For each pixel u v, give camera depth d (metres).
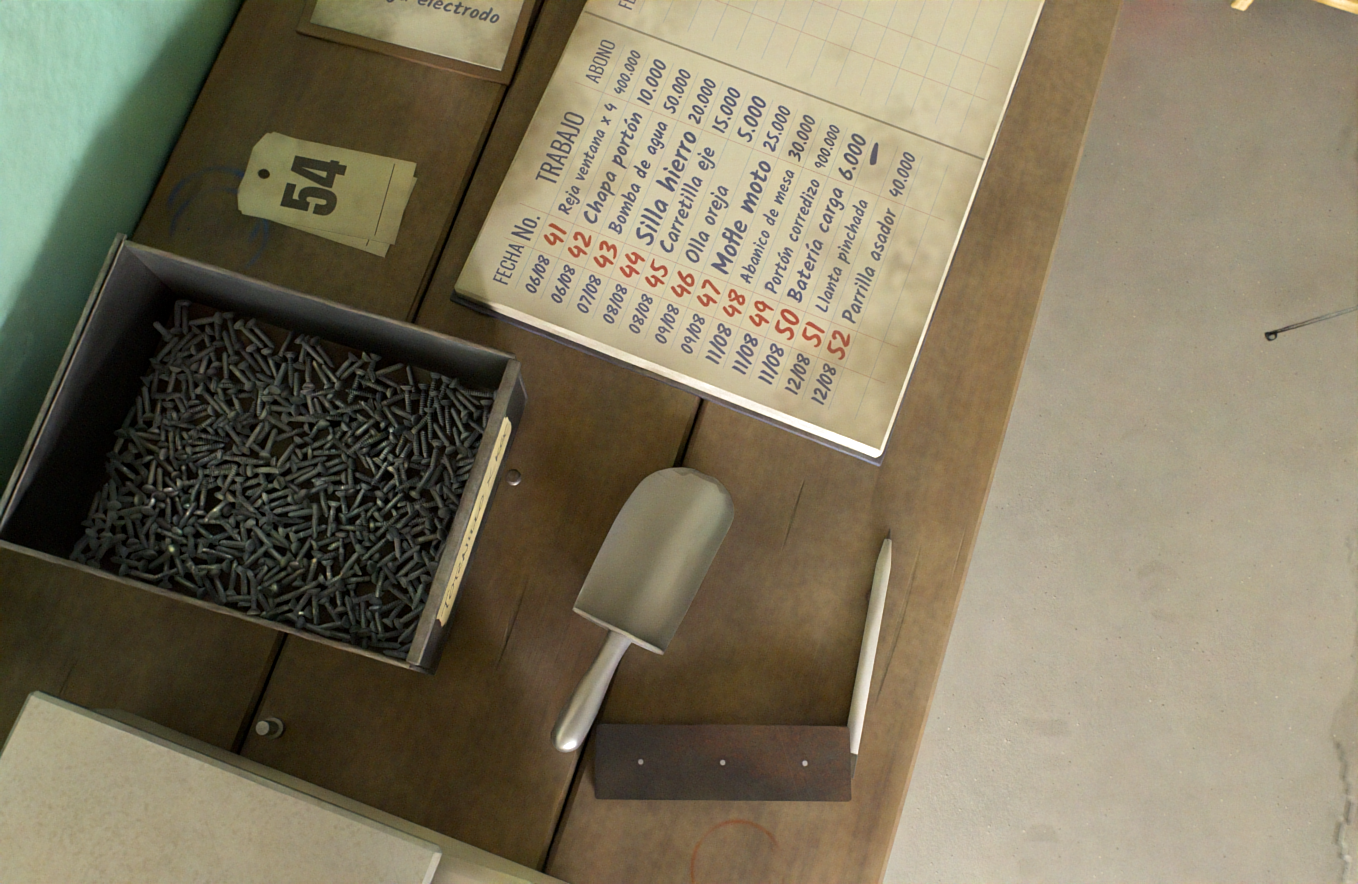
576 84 0.757
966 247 0.760
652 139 0.751
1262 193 1.768
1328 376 1.707
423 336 0.653
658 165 0.747
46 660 0.681
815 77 0.765
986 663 1.596
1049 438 1.670
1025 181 0.772
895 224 0.744
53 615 0.686
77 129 0.662
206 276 0.663
